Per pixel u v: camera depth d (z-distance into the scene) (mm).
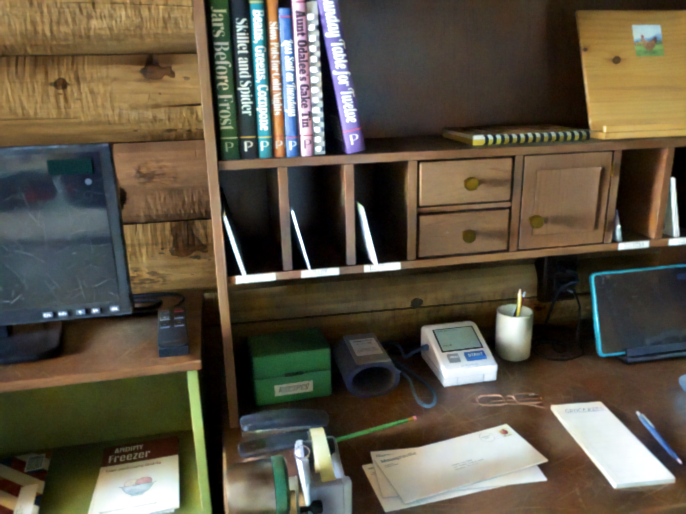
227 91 871
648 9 1189
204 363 1137
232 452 950
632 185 1139
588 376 1161
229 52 857
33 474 1093
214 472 1174
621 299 1218
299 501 839
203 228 1156
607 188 1041
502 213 1010
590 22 1101
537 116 1205
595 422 997
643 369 1184
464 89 1157
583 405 1048
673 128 1058
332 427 1012
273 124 900
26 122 1027
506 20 1135
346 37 1082
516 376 1166
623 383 1133
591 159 1018
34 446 1181
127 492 1052
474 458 915
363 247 1018
